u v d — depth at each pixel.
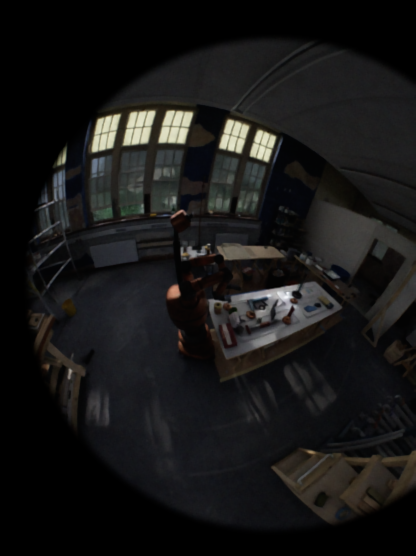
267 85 0.396
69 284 0.982
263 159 2.849
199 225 2.919
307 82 0.317
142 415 0.661
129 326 1.416
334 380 1.778
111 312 1.377
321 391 1.601
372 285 5.693
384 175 1.475
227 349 1.125
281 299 1.907
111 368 0.821
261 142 2.467
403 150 0.633
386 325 2.508
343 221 3.584
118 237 1.897
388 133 0.545
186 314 0.960
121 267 2.225
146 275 2.382
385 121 0.416
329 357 2.141
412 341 2.607
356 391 1.630
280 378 1.679
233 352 1.120
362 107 0.400
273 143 2.602
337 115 0.663
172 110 0.899
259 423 1.112
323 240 4.324
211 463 0.560
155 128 1.011
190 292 0.813
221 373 1.517
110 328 1.190
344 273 3.771
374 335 2.802
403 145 0.562
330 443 0.890
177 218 0.635
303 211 4.528
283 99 0.617
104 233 1.553
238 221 3.619
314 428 1.128
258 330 1.397
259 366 1.758
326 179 4.003
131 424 0.492
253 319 1.495
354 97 0.324
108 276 1.844
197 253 2.317
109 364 0.836
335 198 4.825
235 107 0.749
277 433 1.039
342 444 0.753
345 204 5.349
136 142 0.978
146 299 1.940
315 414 1.298
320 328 2.682
